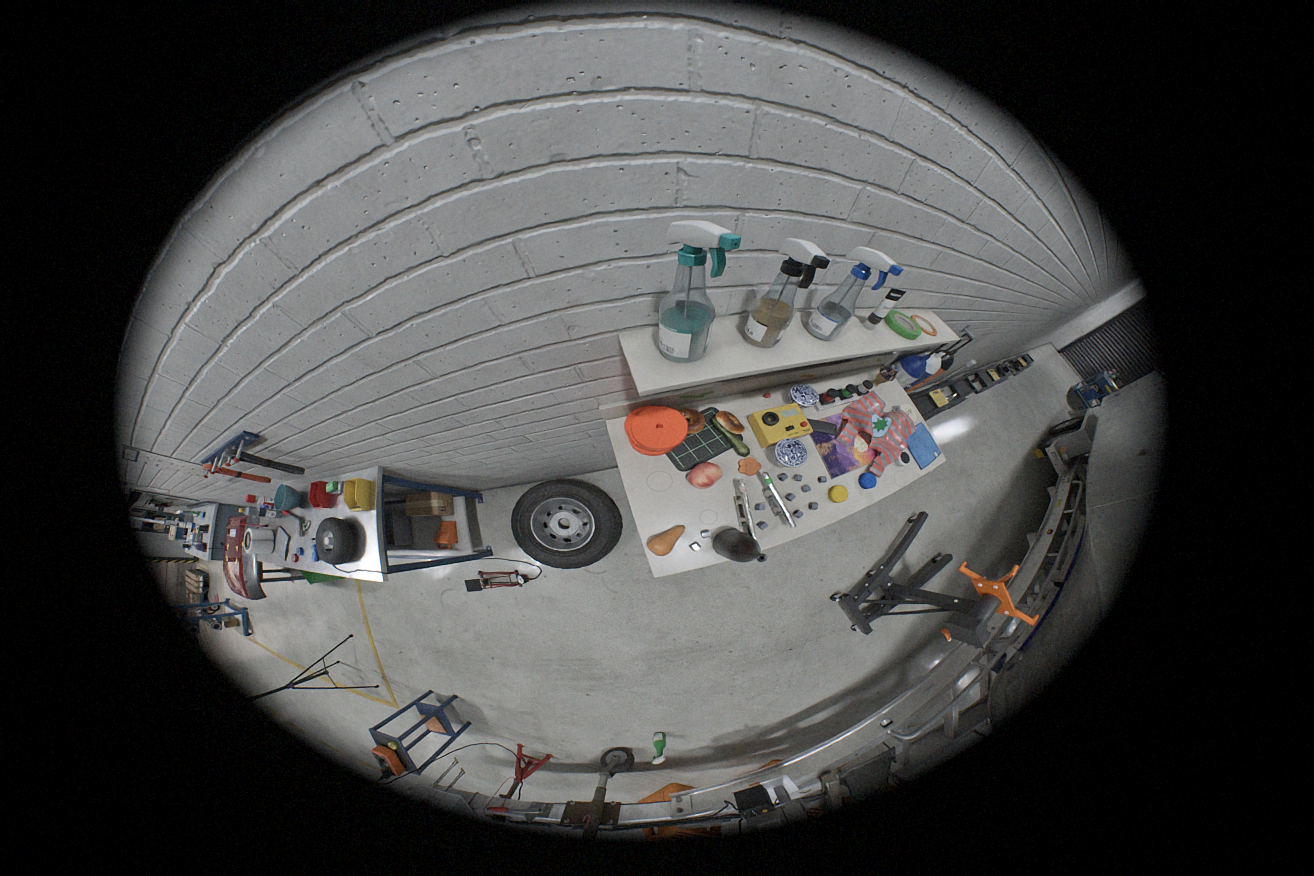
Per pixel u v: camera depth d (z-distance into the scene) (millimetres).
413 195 139
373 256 185
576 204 221
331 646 759
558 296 367
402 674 779
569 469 1495
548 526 1383
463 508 1358
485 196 176
